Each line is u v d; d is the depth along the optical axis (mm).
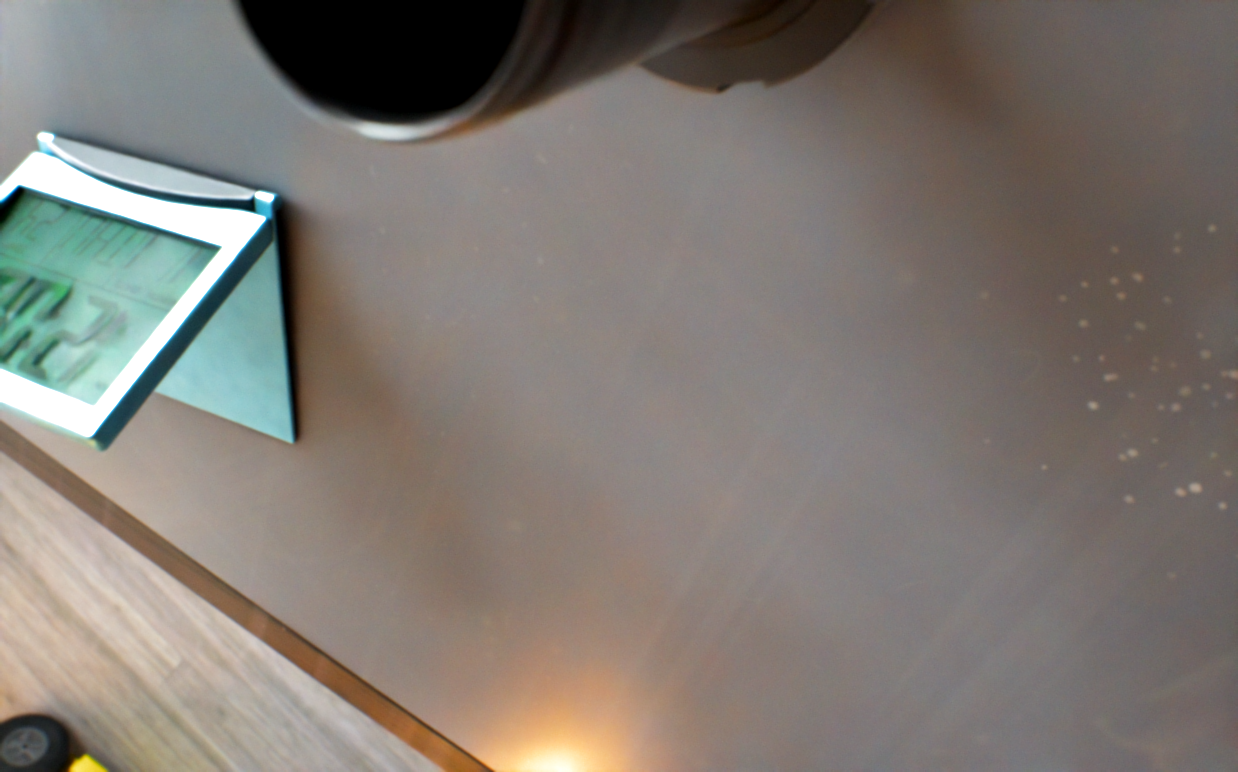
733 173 202
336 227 250
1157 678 209
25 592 2195
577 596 269
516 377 247
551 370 241
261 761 2070
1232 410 181
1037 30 169
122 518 345
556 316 234
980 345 196
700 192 206
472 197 230
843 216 196
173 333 231
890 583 227
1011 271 187
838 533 227
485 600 285
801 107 191
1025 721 227
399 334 256
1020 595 215
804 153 194
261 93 242
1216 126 163
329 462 288
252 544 320
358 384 270
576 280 228
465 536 277
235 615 341
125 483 336
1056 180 177
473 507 271
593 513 255
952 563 218
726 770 274
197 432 308
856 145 189
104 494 344
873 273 199
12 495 2043
